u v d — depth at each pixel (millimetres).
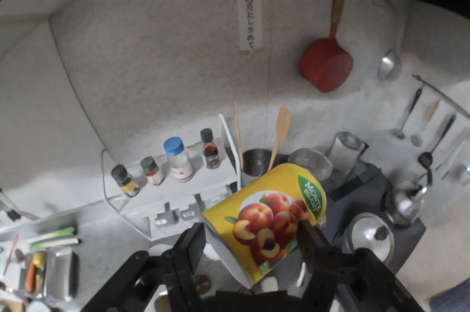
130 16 189
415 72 405
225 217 112
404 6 259
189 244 91
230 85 363
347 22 308
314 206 130
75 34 158
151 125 358
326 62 292
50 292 231
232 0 229
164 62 276
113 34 197
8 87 114
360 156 919
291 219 117
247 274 94
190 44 270
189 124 396
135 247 419
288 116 342
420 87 409
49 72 168
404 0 238
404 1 241
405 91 496
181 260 75
